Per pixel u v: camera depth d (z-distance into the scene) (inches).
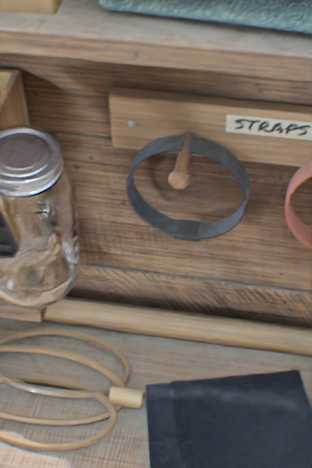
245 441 47.47
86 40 30.30
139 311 51.97
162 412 48.41
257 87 42.00
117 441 48.30
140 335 52.64
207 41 29.78
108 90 43.67
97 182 47.86
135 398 48.93
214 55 29.78
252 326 51.05
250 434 47.57
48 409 49.69
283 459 46.87
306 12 29.19
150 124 43.62
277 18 29.25
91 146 46.25
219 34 30.00
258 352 51.63
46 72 43.62
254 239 48.53
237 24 29.79
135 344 52.25
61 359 51.75
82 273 52.92
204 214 47.98
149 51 30.14
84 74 43.29
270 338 50.73
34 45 30.83
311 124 41.88
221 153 43.07
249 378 49.93
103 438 48.44
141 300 53.57
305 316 51.89
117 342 52.38
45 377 50.51
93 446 48.15
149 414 48.42
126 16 30.81
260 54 29.44
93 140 45.96
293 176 43.72
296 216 45.47
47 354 52.00
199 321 51.44
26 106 44.90
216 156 42.79
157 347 52.07
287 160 43.57
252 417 47.73
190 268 50.96
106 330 52.95
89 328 53.08
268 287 51.04
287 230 47.65
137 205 46.03
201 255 50.10
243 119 42.39
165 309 52.25
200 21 30.49
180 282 51.90
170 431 48.20
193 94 42.92
